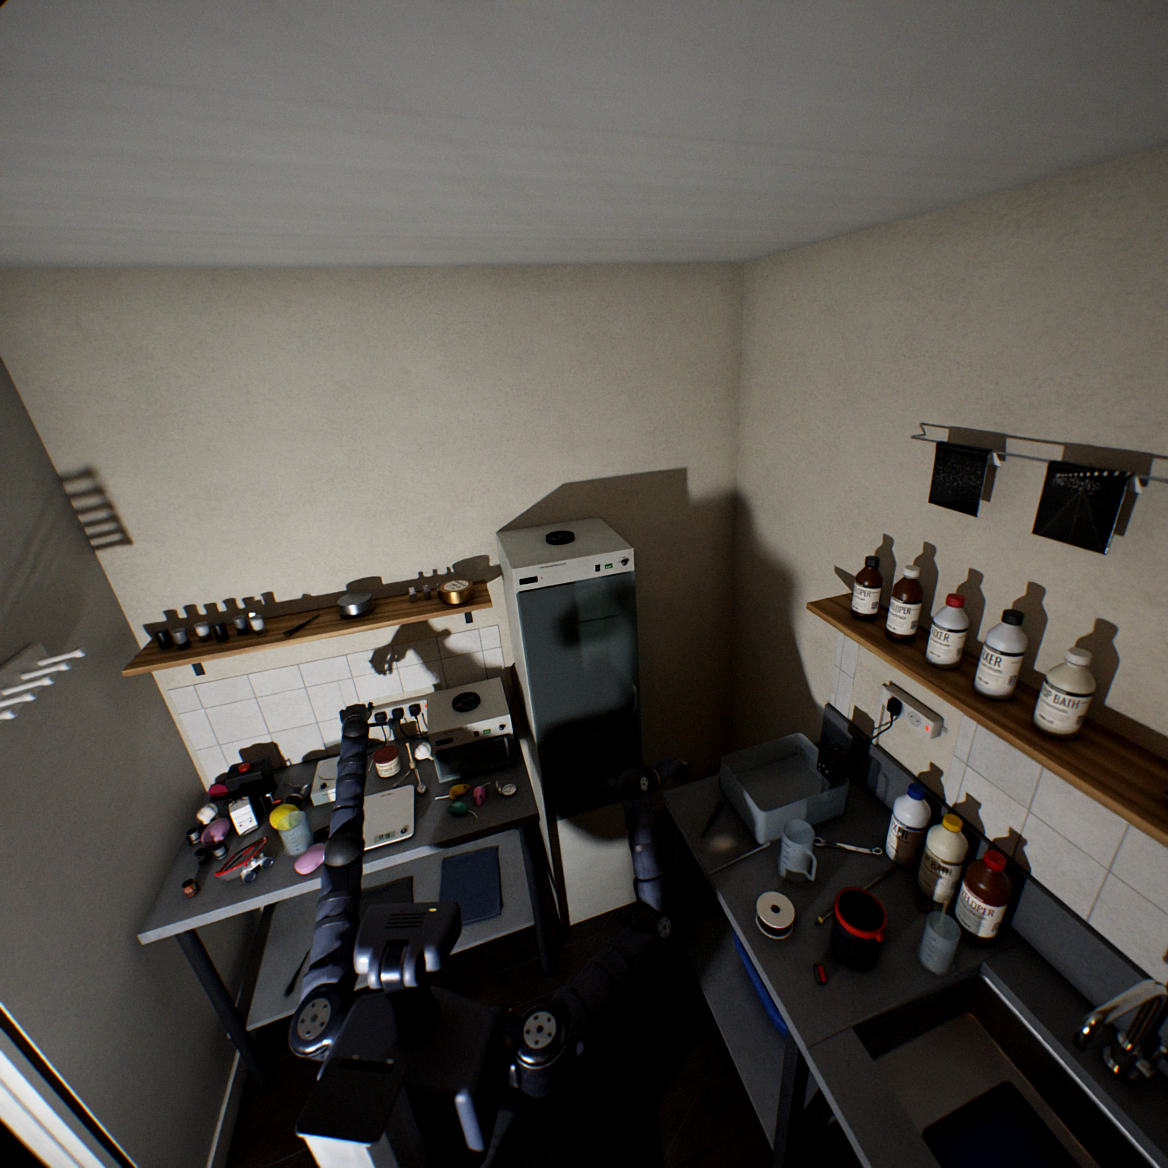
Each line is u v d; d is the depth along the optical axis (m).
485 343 1.673
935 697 1.388
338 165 0.689
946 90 0.570
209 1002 1.698
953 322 1.168
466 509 1.836
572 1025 1.030
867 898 1.214
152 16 0.382
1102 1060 1.035
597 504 1.986
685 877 1.802
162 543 1.579
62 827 1.255
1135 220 0.859
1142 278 0.862
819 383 1.599
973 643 1.256
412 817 1.681
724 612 2.359
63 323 1.348
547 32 0.422
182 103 0.512
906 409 1.322
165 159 0.648
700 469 2.073
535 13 0.398
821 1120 1.477
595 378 1.822
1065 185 0.938
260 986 1.789
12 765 1.156
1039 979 1.166
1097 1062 1.035
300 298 1.481
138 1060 1.365
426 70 0.469
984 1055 1.193
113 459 1.473
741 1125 1.637
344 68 0.460
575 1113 1.681
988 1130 1.082
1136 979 1.031
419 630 1.934
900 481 1.378
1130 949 1.047
